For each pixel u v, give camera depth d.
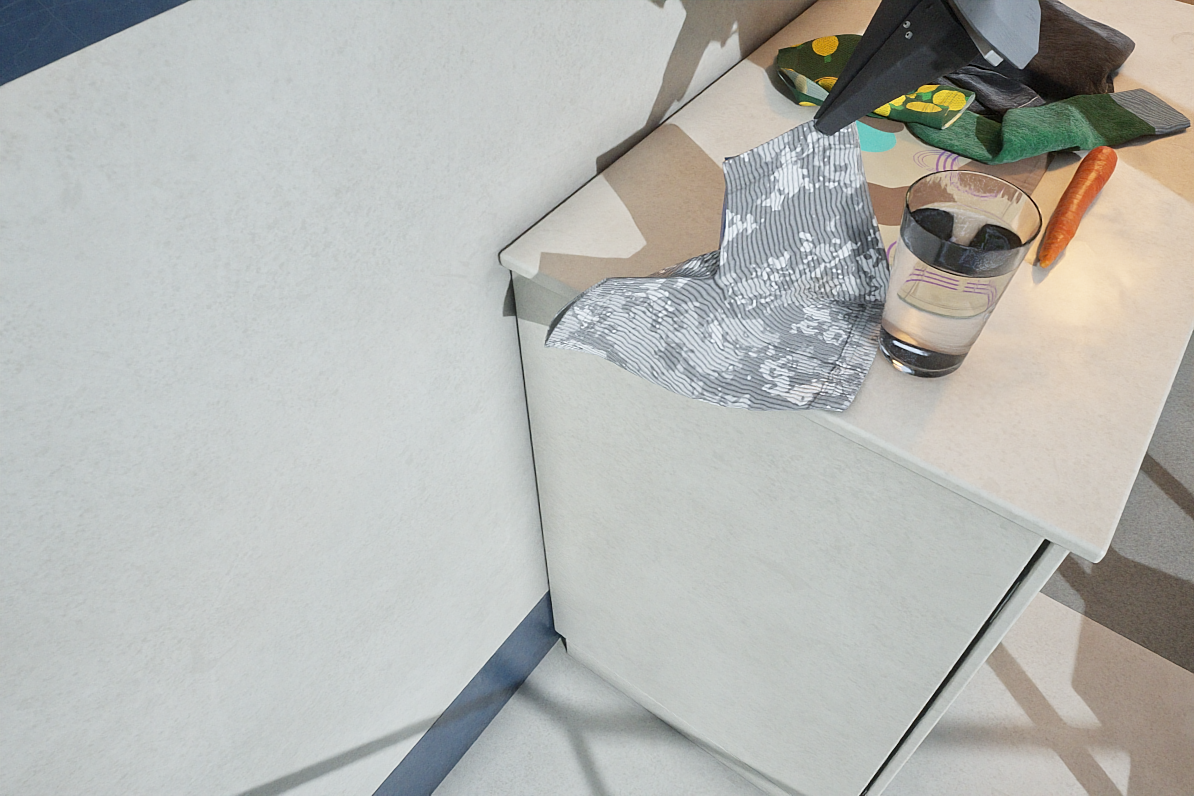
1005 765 1.123
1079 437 0.550
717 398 0.584
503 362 0.772
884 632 0.705
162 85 0.400
